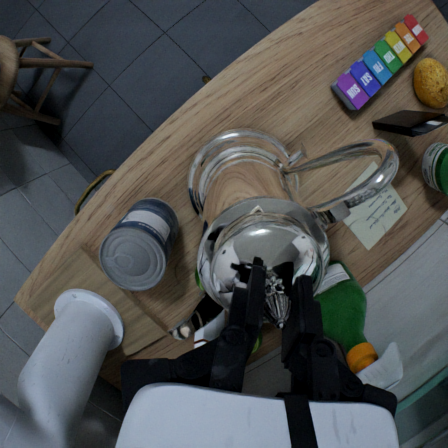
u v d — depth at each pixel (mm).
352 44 318
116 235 296
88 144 1147
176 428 73
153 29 992
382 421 77
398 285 384
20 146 918
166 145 369
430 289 329
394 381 220
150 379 101
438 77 291
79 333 356
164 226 337
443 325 272
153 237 298
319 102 348
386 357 240
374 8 296
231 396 87
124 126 1125
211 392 88
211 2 953
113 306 430
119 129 1129
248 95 348
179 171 380
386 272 424
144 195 391
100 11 951
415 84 319
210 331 344
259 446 70
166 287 438
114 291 422
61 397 258
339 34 315
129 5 949
